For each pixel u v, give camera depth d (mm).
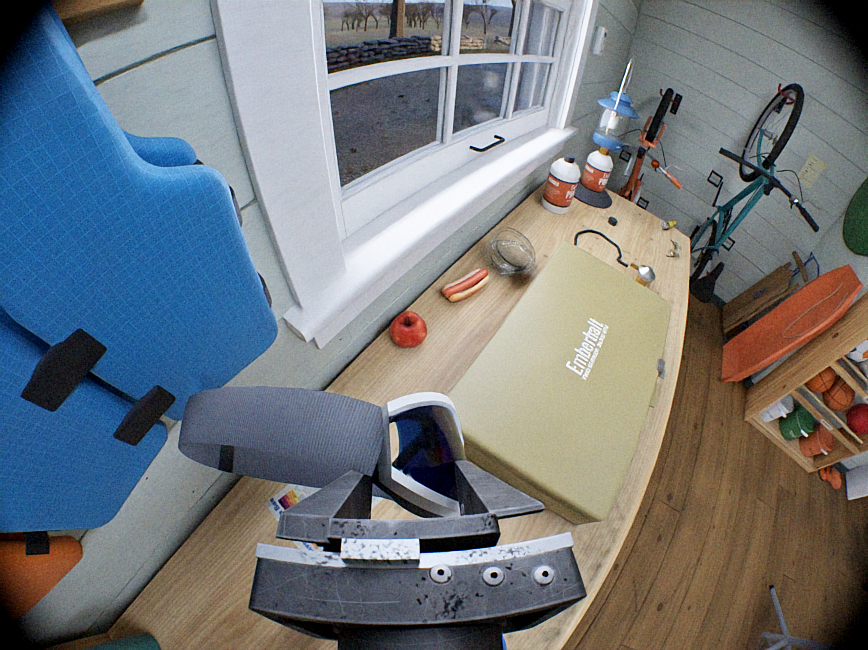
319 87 302
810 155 875
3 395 66
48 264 74
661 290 809
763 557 930
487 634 65
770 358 1249
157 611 284
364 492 150
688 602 890
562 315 590
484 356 531
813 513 1001
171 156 148
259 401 173
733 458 1338
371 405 178
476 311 717
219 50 153
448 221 586
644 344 562
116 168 84
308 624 81
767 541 982
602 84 1166
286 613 59
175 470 348
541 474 421
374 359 635
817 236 1098
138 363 165
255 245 326
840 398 861
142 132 147
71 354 105
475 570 75
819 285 1005
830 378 890
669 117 1466
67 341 101
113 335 133
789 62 657
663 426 569
